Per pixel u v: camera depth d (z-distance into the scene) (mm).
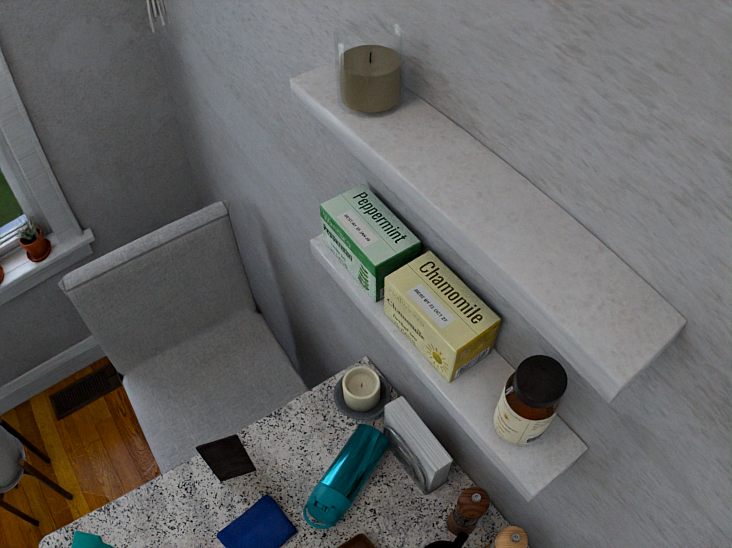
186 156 1873
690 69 305
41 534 1707
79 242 1753
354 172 814
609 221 439
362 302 755
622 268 437
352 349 1251
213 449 893
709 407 415
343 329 1235
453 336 628
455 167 514
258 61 923
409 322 684
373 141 539
